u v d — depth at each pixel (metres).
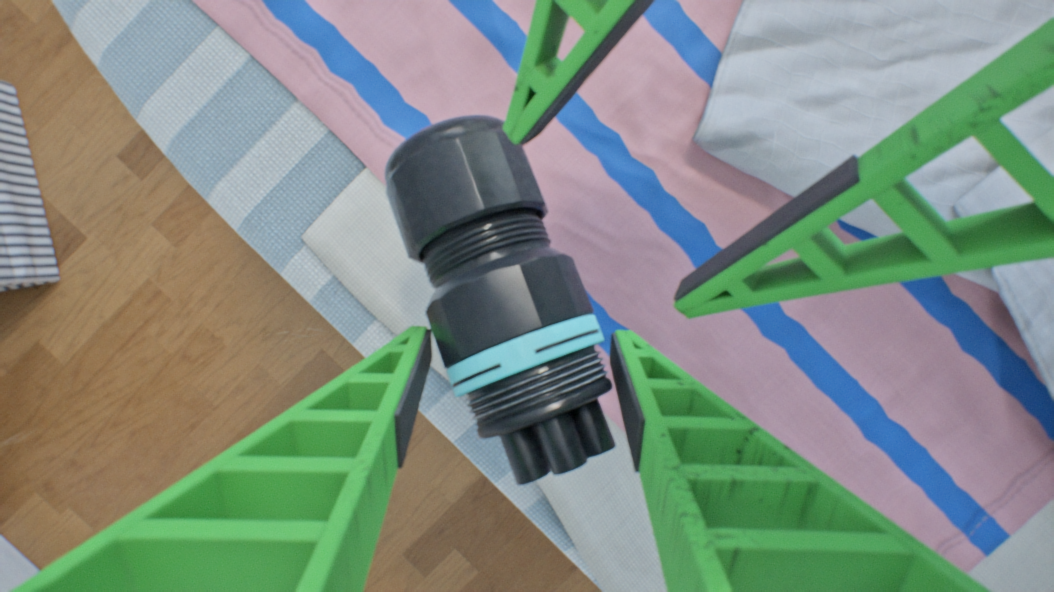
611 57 0.182
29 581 0.071
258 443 0.098
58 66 1.074
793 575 0.080
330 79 0.184
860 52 0.177
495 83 0.183
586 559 0.191
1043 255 0.082
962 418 0.188
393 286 0.188
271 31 0.183
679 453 0.106
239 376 1.107
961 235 0.091
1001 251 0.084
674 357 0.188
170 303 1.100
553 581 1.125
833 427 0.189
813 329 0.187
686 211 0.185
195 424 1.114
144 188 1.086
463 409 0.191
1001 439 0.188
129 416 1.115
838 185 0.091
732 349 0.188
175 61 0.185
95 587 0.076
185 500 0.086
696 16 0.181
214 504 0.091
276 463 0.092
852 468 0.190
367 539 0.090
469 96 0.183
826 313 0.186
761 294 0.104
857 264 0.097
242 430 1.114
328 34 0.183
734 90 0.173
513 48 0.182
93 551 0.075
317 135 0.186
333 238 0.187
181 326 1.102
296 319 1.099
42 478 1.124
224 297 1.098
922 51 0.177
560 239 0.186
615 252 0.186
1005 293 0.172
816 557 0.078
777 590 0.081
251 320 1.100
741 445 0.106
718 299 0.109
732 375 0.188
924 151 0.082
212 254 1.093
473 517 1.119
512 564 1.124
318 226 0.187
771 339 0.187
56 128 1.081
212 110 0.186
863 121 0.175
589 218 0.185
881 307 0.186
